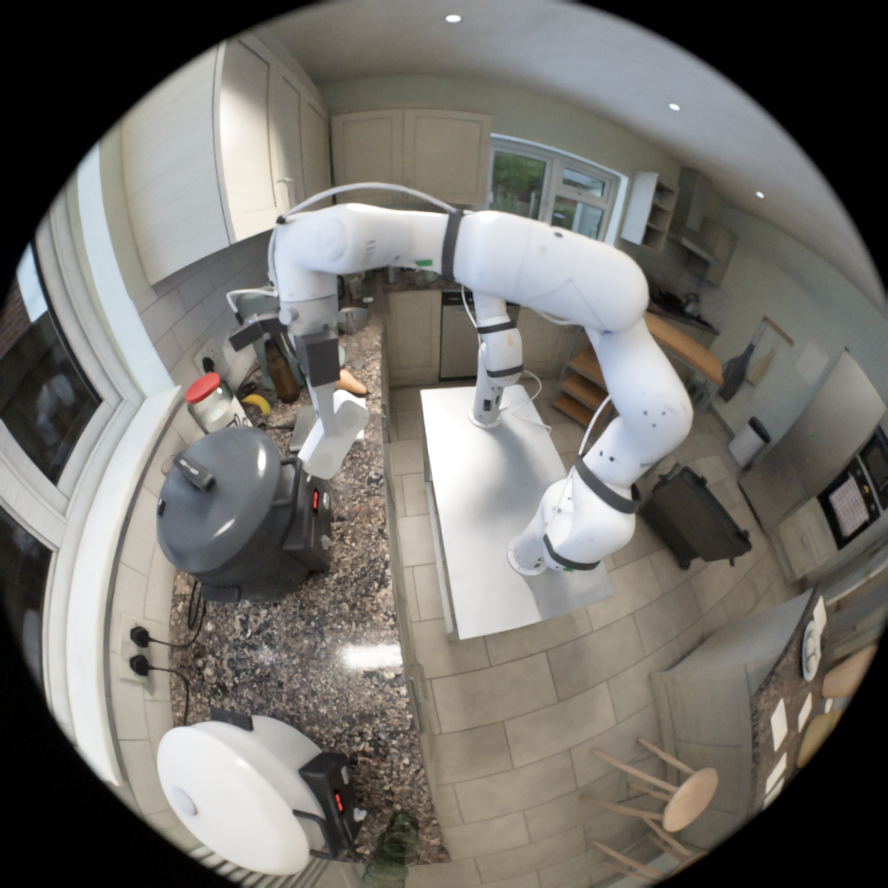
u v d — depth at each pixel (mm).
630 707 867
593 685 987
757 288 1307
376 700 365
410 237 258
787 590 1021
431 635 1183
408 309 1722
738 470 1915
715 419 2414
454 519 761
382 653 423
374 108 691
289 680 362
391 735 323
